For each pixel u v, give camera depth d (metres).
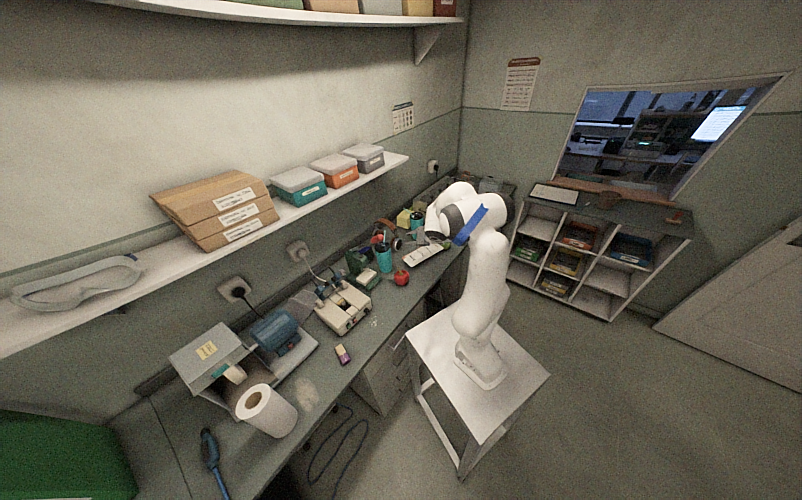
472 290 0.707
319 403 0.896
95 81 0.648
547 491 1.354
